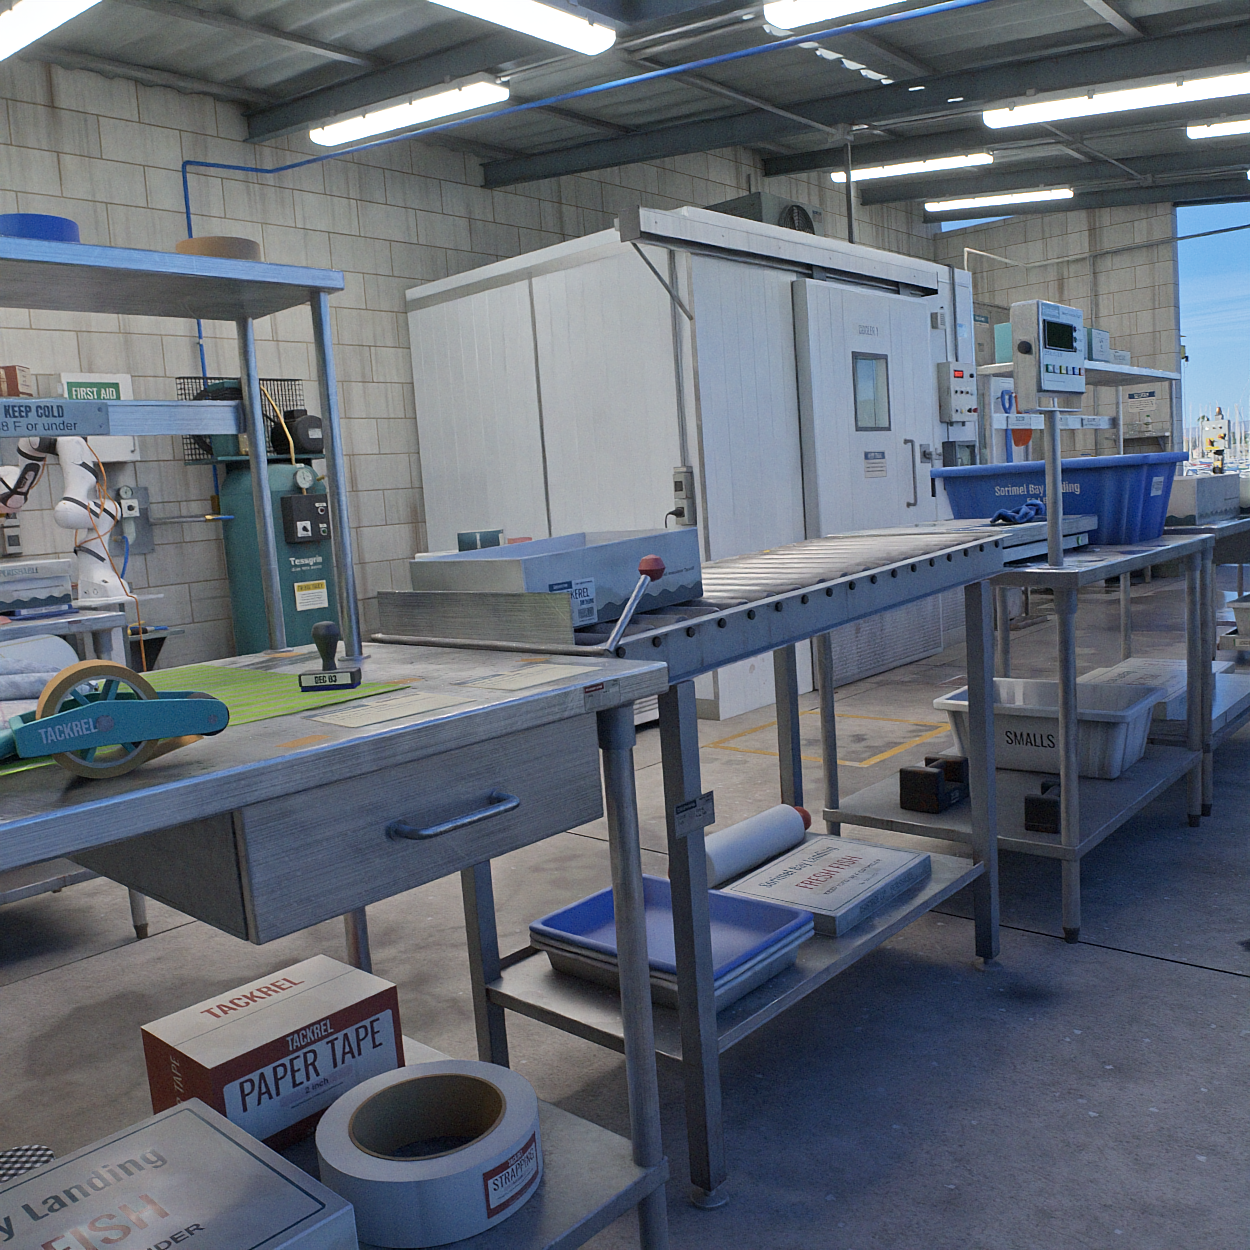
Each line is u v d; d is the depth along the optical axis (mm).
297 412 5421
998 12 4140
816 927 2079
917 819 2734
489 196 6808
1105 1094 1869
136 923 2908
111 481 5155
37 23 3475
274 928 982
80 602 4123
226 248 1455
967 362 7005
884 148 8202
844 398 5758
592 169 6197
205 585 5519
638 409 5270
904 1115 1859
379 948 2752
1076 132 7224
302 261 5866
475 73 4328
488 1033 1967
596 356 5405
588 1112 1943
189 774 905
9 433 1424
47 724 876
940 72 4804
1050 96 4383
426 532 6530
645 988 1366
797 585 1843
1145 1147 1710
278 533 5175
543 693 1183
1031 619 7814
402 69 4722
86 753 911
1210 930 2487
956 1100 1891
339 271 1499
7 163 4760
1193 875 2827
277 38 4399
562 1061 2130
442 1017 2352
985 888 2354
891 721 4910
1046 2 4016
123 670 915
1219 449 12602
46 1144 1937
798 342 5545
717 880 2323
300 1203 1128
